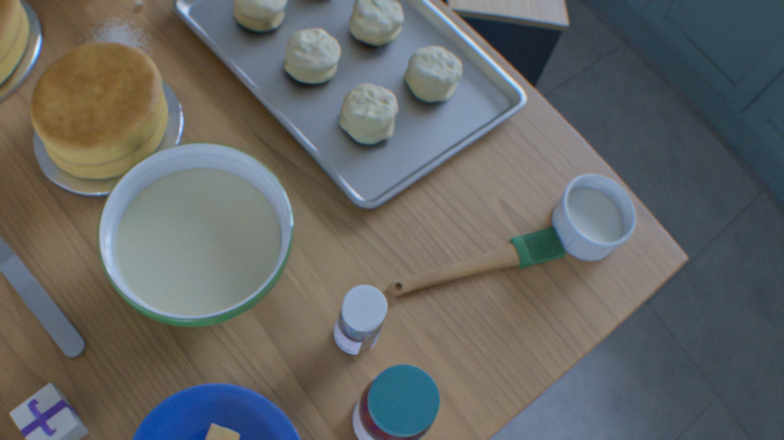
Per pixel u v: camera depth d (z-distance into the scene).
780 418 1.683
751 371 1.715
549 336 0.784
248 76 0.866
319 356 0.778
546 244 0.801
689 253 1.798
